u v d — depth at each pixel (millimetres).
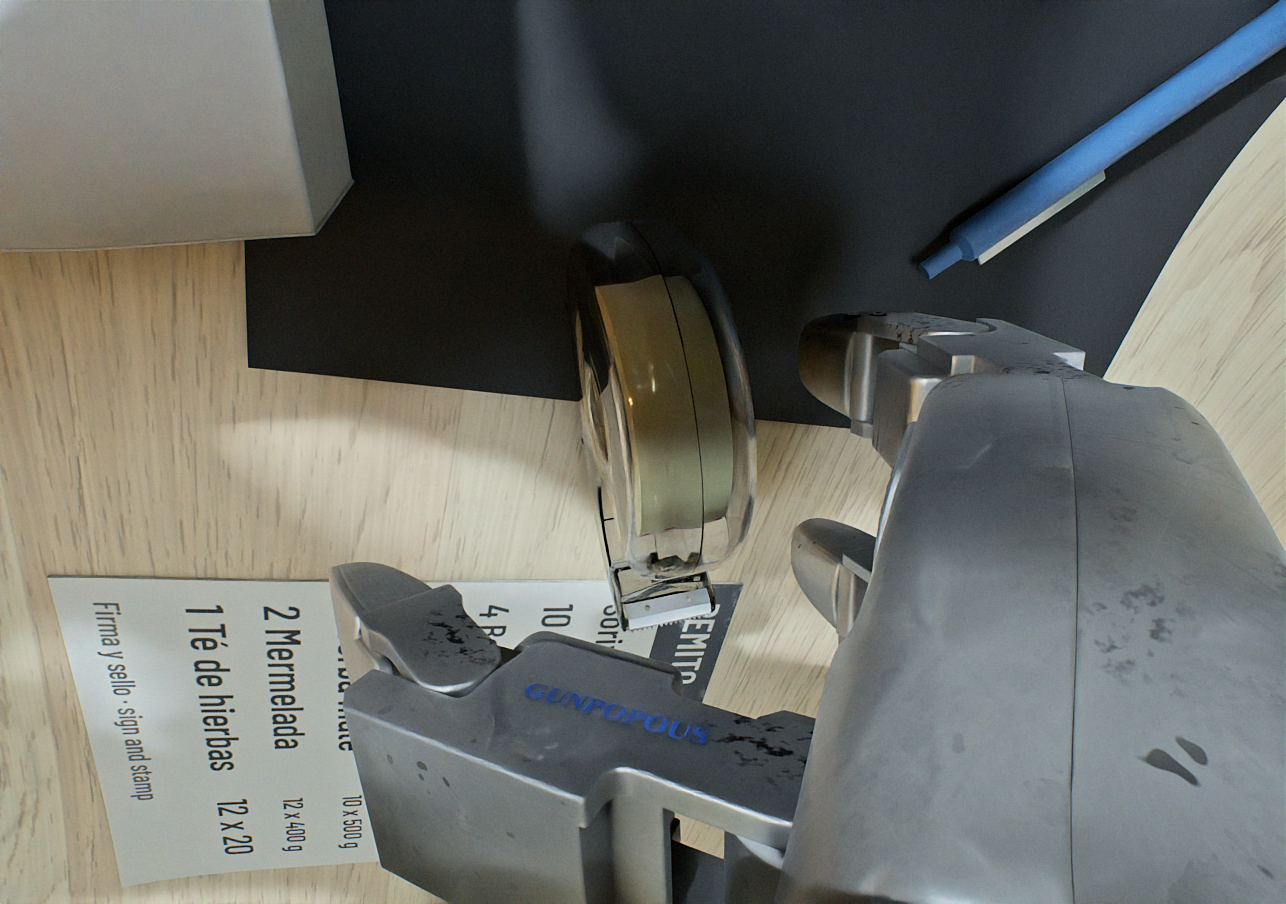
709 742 76
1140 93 187
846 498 245
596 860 75
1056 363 108
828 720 61
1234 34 181
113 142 102
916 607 62
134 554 196
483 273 173
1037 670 53
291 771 252
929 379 119
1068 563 59
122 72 99
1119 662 52
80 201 106
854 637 67
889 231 192
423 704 84
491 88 153
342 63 144
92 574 196
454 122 155
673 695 83
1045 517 63
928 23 166
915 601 62
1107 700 50
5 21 95
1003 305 213
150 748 232
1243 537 58
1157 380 250
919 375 120
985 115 181
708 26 156
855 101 172
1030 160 190
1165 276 226
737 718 79
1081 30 175
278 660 225
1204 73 179
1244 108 196
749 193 178
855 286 198
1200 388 257
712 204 177
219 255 162
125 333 166
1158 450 70
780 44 161
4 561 189
